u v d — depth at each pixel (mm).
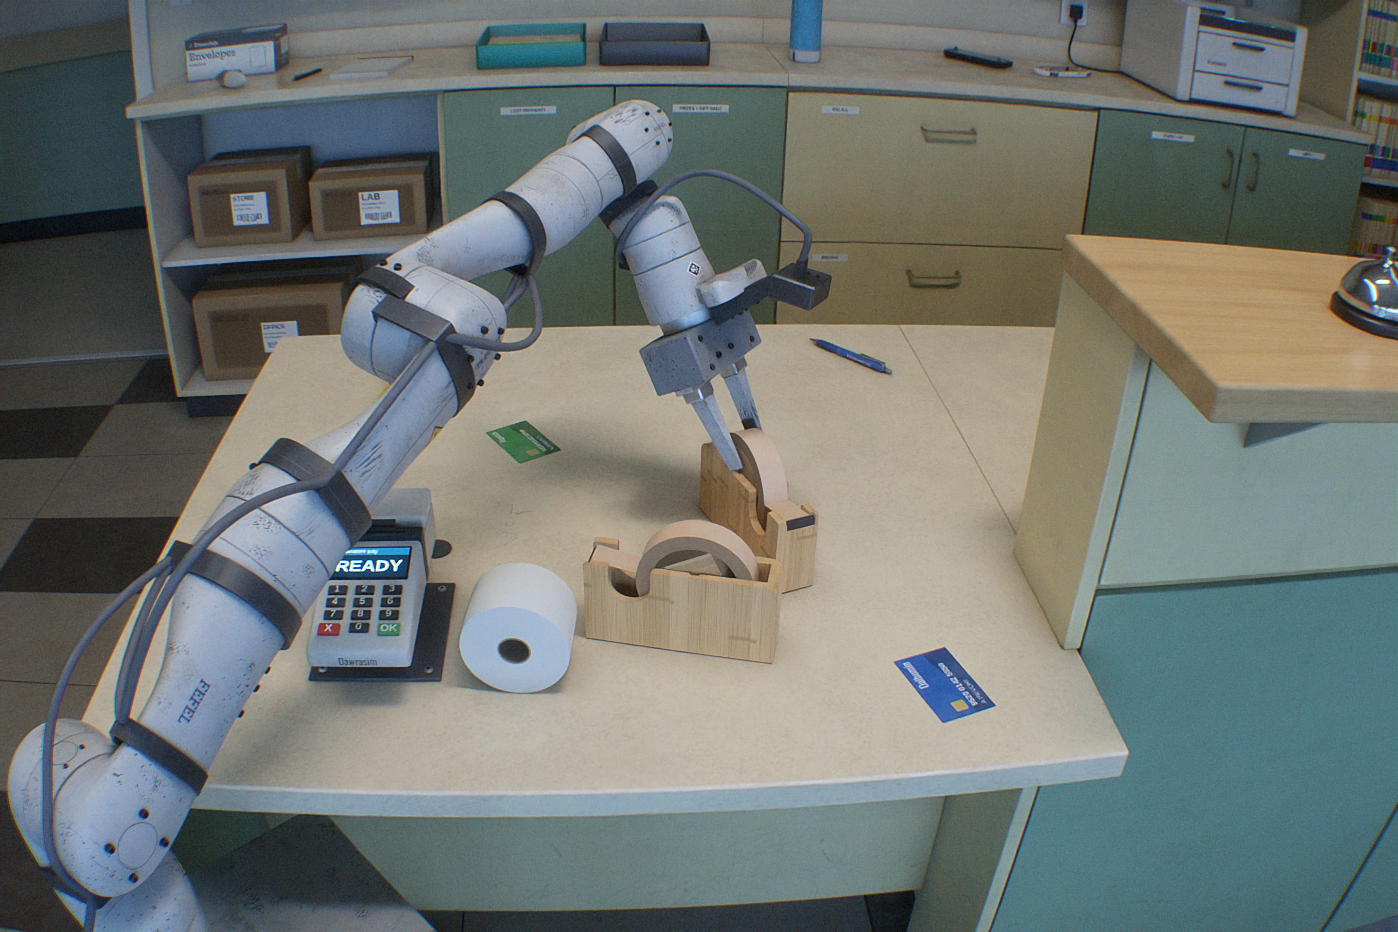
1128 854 1168
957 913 1281
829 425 1342
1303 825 1196
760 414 1360
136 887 647
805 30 2575
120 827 576
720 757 866
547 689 927
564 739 876
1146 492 905
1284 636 1016
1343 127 2666
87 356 3190
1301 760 1126
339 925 875
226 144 2851
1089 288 901
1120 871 1183
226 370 2803
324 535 699
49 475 2570
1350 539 961
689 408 1368
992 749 877
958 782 863
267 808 815
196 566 653
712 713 909
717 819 1322
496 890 1363
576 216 919
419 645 961
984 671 961
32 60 3839
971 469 1263
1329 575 989
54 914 1441
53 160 4099
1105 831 1138
